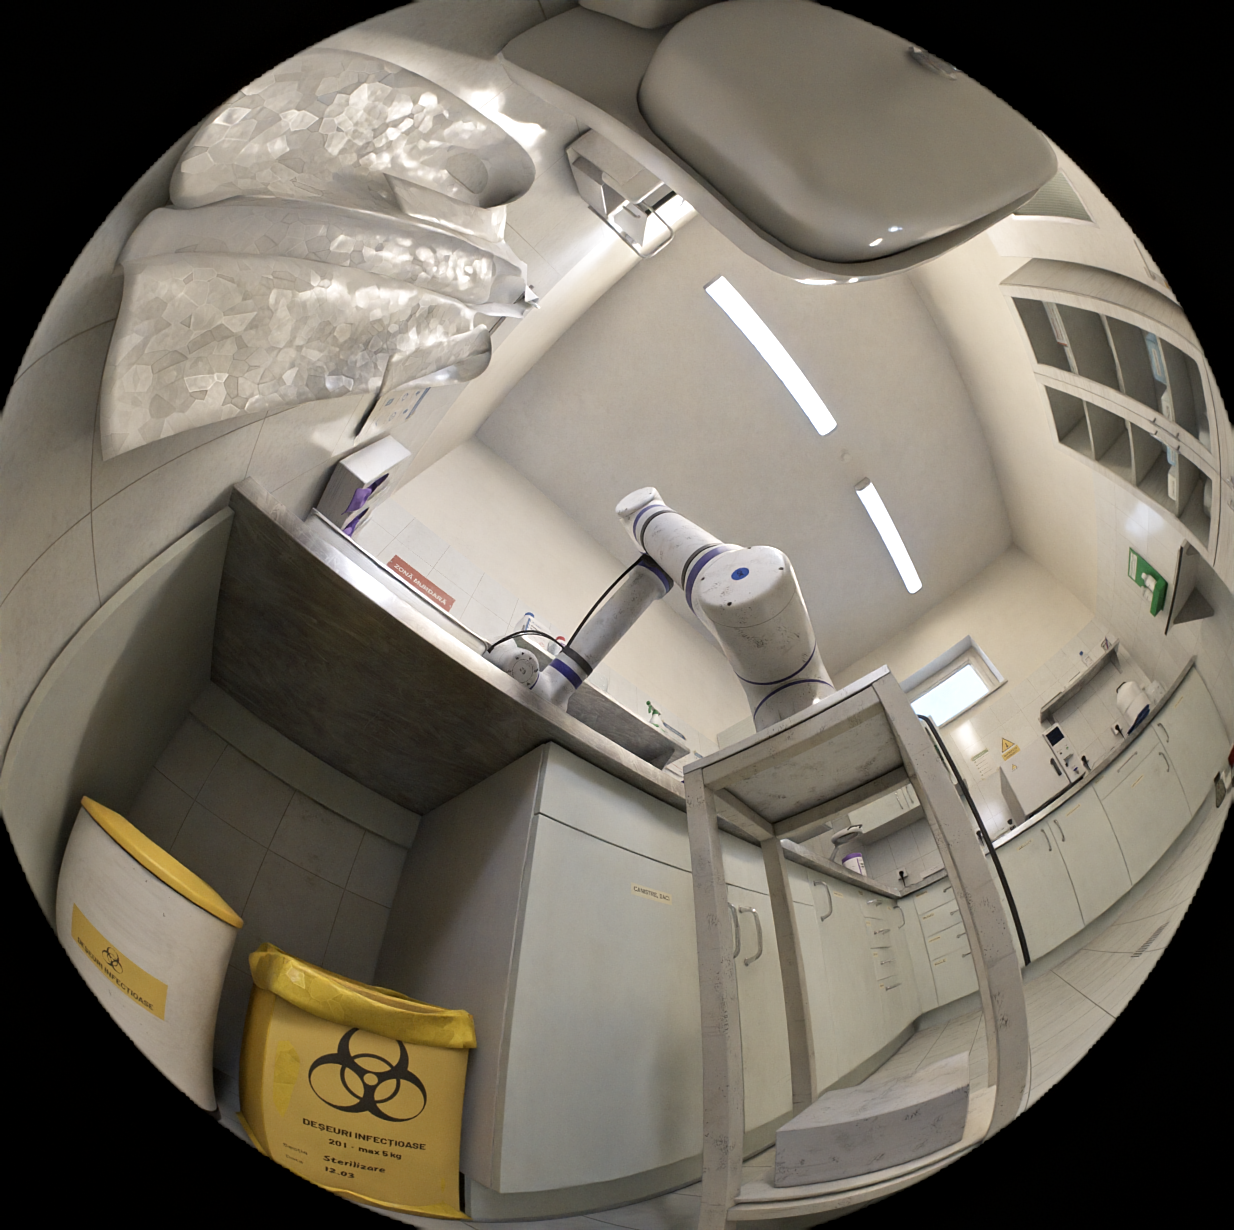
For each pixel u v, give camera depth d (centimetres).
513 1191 12.1
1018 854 128.5
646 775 78.1
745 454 262.7
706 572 67.3
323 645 59.9
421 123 17.7
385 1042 25.6
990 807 197.6
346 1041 22.7
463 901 57.1
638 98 17.2
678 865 73.2
